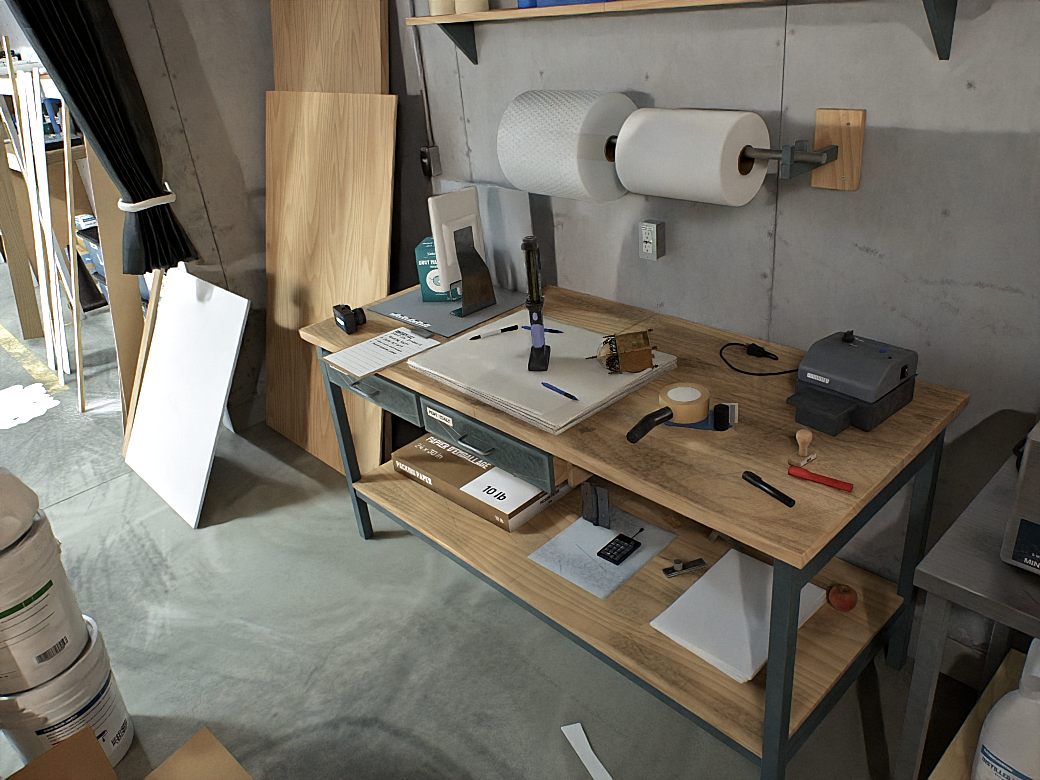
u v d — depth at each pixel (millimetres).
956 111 1630
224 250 3555
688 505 1553
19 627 1883
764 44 1875
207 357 3215
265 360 3842
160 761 2170
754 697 1856
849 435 1717
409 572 2780
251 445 3712
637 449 1750
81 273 5713
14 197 5048
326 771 2090
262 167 3570
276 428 3807
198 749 1769
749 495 1560
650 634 2064
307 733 2206
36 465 3745
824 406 1696
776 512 1504
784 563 1465
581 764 2034
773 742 1681
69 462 3739
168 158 3286
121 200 3140
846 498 1521
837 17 1731
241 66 3387
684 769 1992
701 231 2210
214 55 3300
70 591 2034
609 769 2013
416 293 2796
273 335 3697
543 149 2067
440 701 2260
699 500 1561
